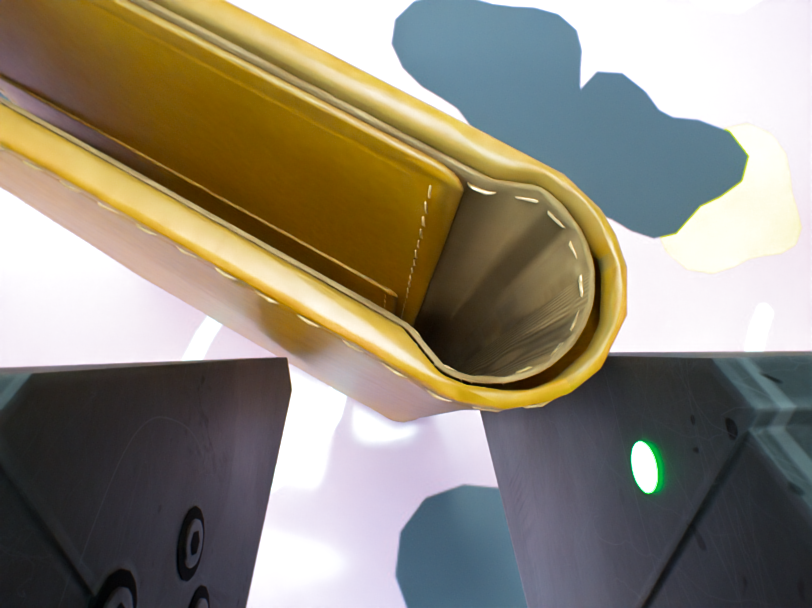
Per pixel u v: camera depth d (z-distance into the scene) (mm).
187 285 84
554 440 68
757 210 267
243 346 234
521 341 75
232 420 76
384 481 222
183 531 56
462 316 110
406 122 53
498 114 274
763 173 273
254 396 89
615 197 264
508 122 273
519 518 86
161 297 238
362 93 53
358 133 56
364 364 59
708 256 258
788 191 271
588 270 52
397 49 282
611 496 51
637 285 252
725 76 289
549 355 52
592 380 55
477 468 225
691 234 261
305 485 219
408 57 281
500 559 216
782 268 259
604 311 52
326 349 64
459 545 216
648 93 283
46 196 71
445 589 211
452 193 57
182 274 71
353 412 229
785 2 307
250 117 67
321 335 56
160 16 57
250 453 86
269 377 101
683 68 289
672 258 257
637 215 262
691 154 274
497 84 279
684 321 248
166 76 68
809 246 263
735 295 253
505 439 96
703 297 252
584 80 283
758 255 260
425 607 209
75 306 235
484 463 226
